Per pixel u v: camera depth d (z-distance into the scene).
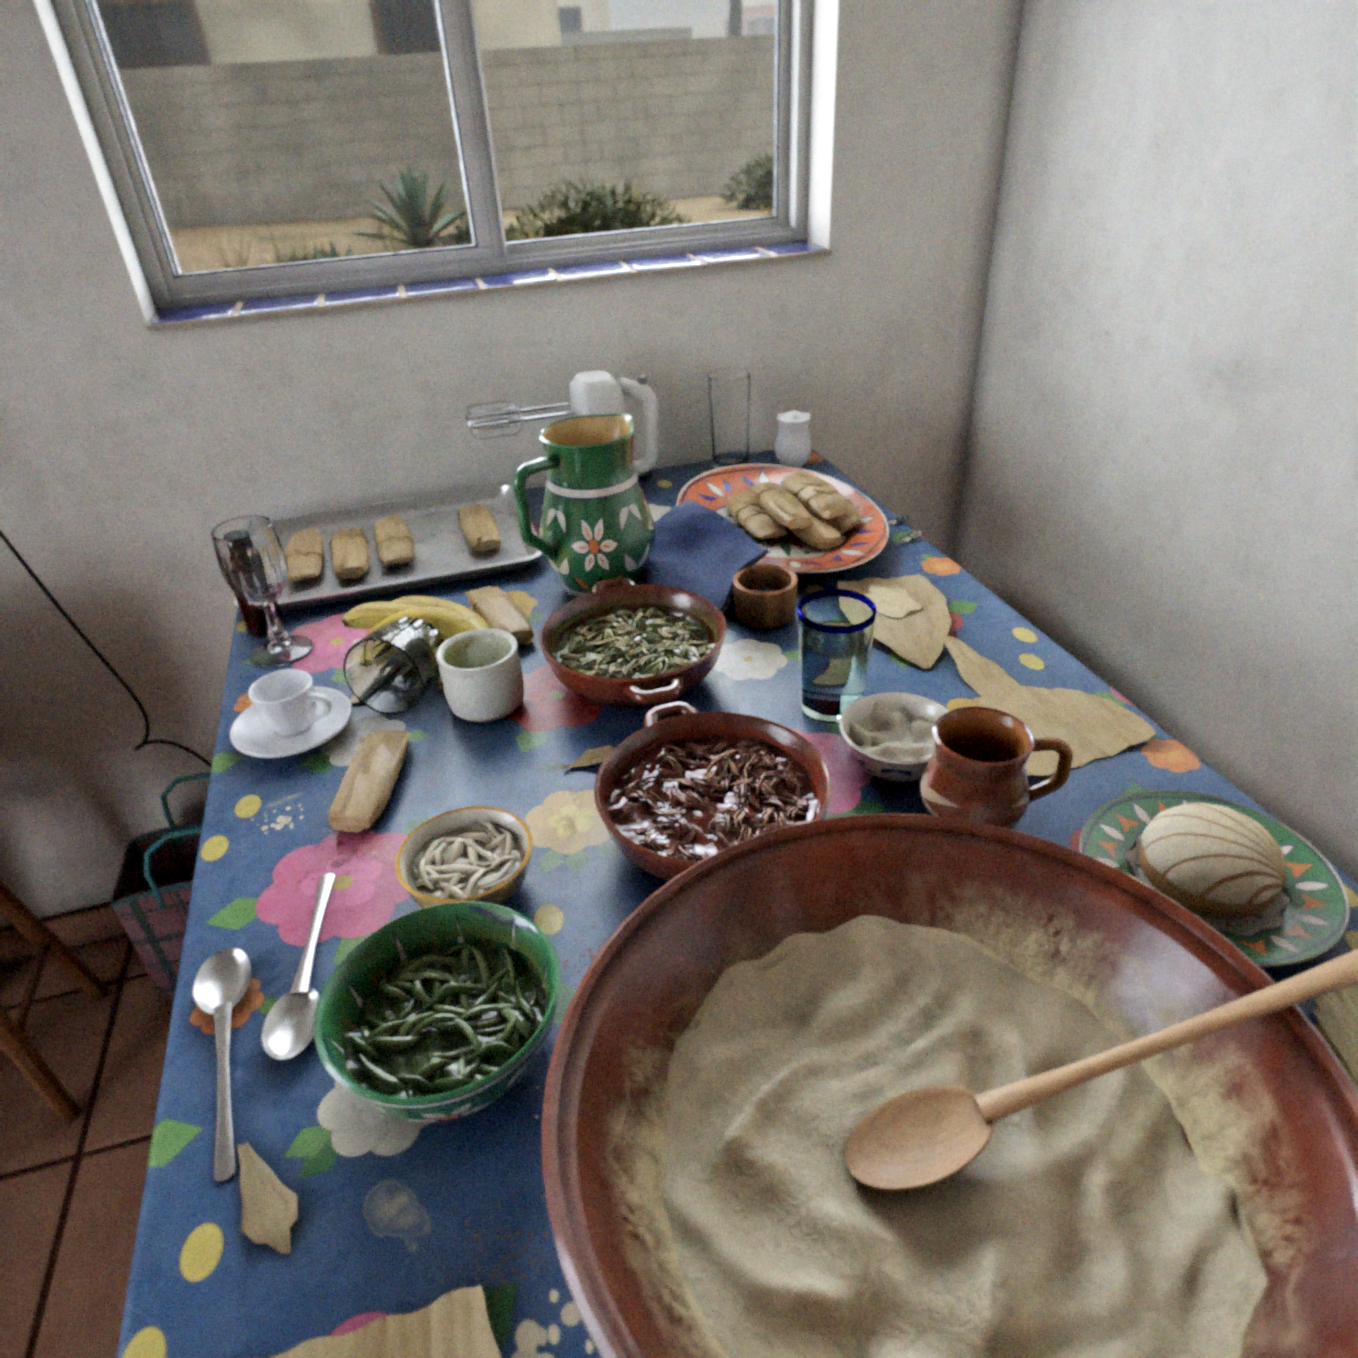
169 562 1.453
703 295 1.483
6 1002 1.663
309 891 0.800
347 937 0.756
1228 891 0.698
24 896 1.679
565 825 0.853
